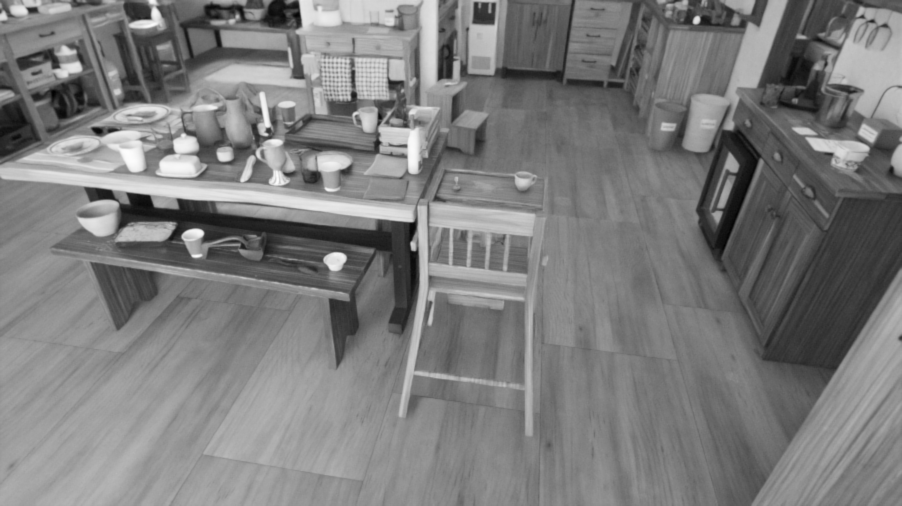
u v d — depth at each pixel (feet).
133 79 16.119
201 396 6.856
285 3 20.330
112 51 16.492
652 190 12.068
